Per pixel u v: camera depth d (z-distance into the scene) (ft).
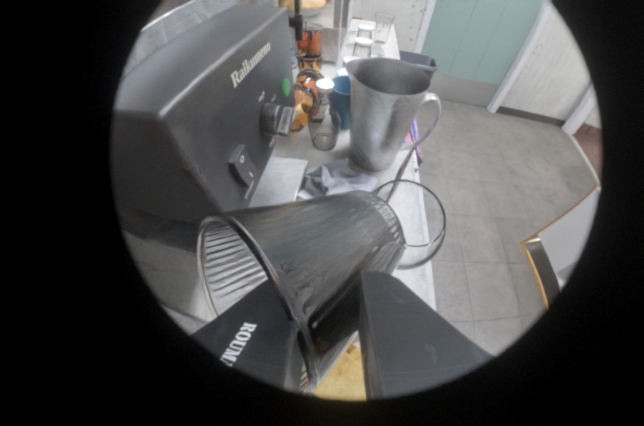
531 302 3.292
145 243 0.994
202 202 0.489
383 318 0.196
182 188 0.449
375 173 1.521
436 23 5.720
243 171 0.579
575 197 5.133
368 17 5.623
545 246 3.494
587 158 6.446
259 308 0.197
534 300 3.314
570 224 3.031
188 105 0.360
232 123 0.524
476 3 5.202
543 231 3.582
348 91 1.765
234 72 0.492
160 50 0.451
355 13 5.571
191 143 0.383
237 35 0.529
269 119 0.680
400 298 0.228
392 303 0.219
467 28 5.712
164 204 0.532
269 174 1.300
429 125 6.467
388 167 1.554
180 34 0.519
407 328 0.183
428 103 7.306
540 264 3.813
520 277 3.629
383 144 1.300
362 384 0.701
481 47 6.049
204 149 0.425
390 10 5.445
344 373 0.725
